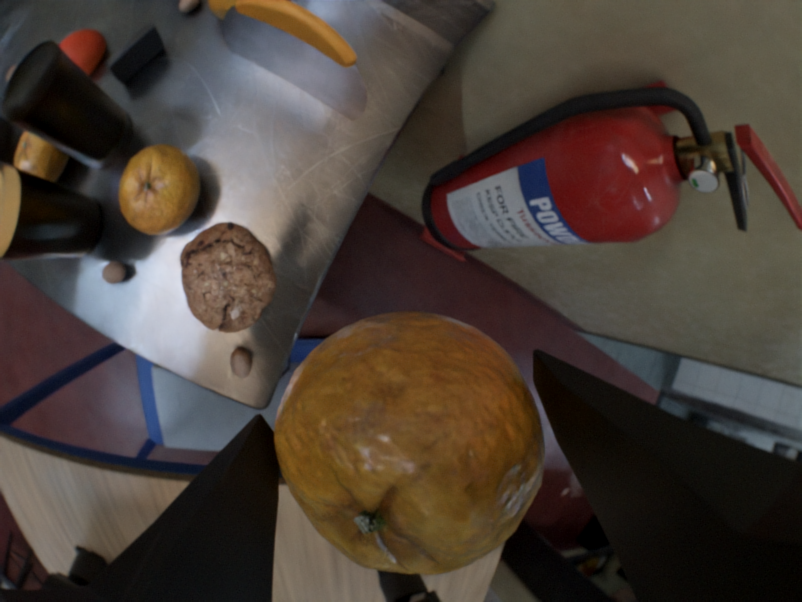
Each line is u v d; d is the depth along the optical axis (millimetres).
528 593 1232
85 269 182
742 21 80
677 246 441
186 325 227
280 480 294
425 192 517
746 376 1464
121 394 829
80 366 426
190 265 209
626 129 191
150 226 173
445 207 454
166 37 173
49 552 138
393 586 313
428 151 594
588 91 277
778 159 160
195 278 213
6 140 98
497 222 365
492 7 210
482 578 428
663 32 151
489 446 51
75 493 184
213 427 763
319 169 255
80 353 746
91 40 117
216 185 224
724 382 1626
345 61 172
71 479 183
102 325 194
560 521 1842
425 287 1228
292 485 61
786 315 338
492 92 359
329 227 265
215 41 196
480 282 1317
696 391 1824
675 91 137
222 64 204
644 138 188
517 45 264
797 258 229
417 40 268
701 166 157
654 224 220
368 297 1151
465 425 51
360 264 1126
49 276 163
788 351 412
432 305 1248
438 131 509
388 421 50
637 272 622
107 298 194
